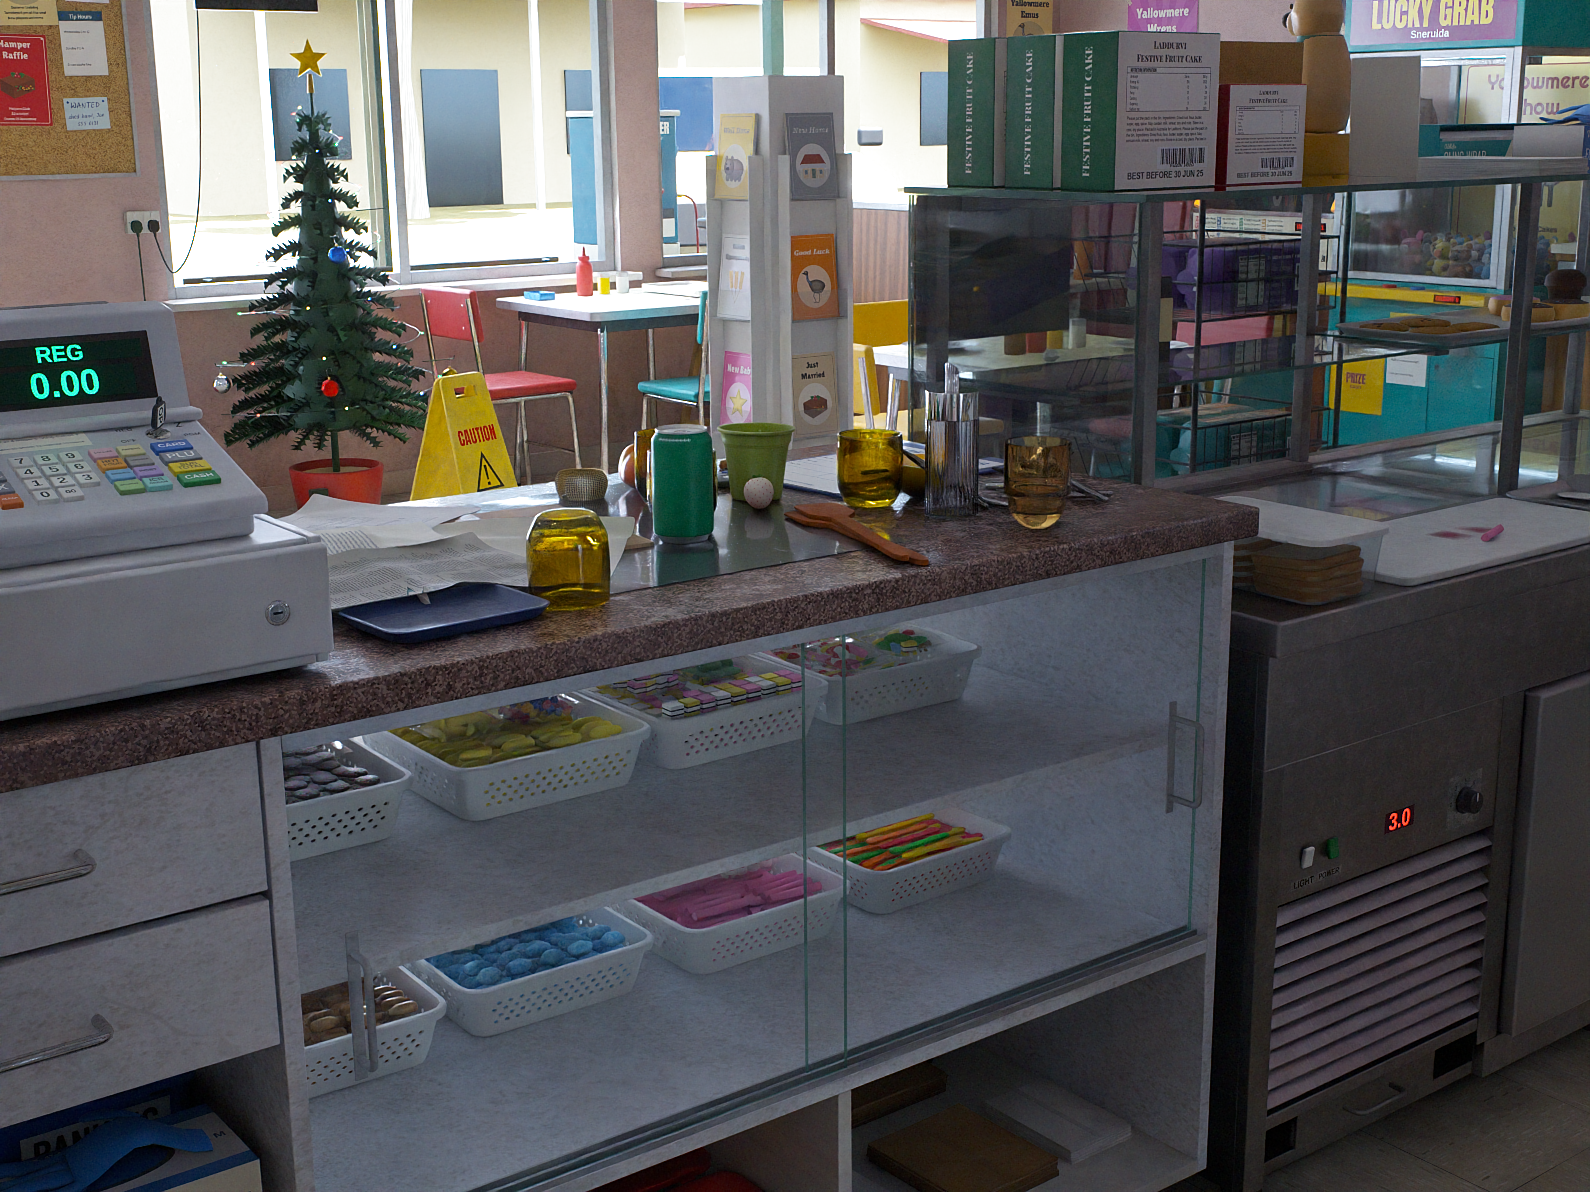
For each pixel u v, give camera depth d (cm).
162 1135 168.0
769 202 405.3
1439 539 269.9
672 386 704.3
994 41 266.1
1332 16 304.0
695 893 242.9
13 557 151.4
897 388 582.1
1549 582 265.4
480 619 175.9
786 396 414.4
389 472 760.1
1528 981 279.3
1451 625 255.3
